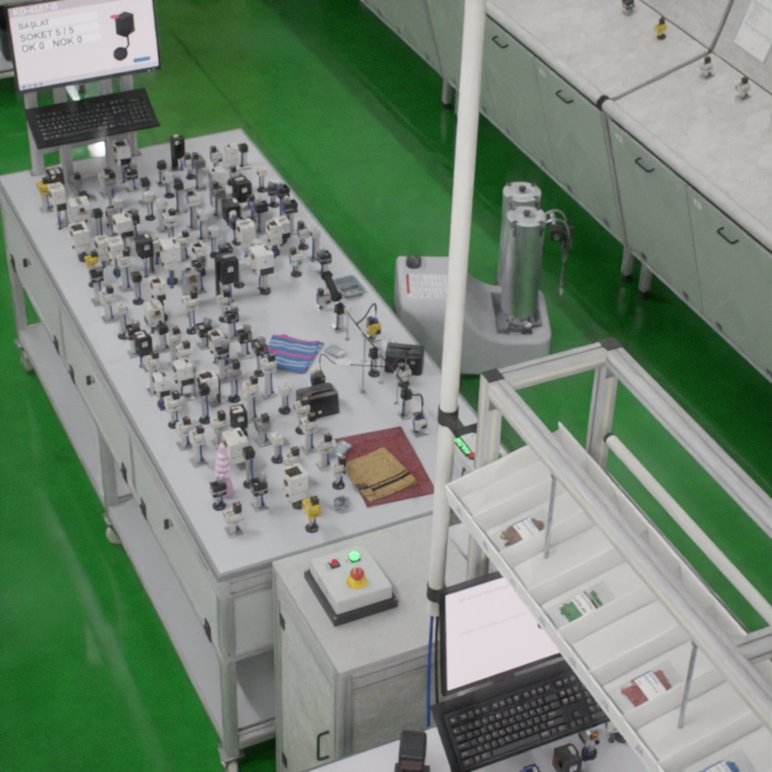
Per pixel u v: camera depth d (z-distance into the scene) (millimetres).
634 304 7510
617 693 3277
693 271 6871
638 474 3730
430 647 4187
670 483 6511
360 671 4334
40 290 6210
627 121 6770
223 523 4902
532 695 4005
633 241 7341
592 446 3884
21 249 6370
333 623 4428
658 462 6613
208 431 5247
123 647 5732
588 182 7511
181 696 5559
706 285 6814
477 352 6943
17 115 8791
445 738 3937
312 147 8596
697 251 6733
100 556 6094
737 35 6889
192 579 5047
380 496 5000
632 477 6534
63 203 6115
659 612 3404
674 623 3377
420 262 7023
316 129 8753
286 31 9699
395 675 4414
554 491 3453
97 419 5808
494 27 7686
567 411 6863
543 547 3575
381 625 4443
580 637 3390
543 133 7753
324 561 4526
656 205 6902
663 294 7581
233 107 8926
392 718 4526
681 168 6481
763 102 6693
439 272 7009
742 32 6864
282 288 5908
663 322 7401
